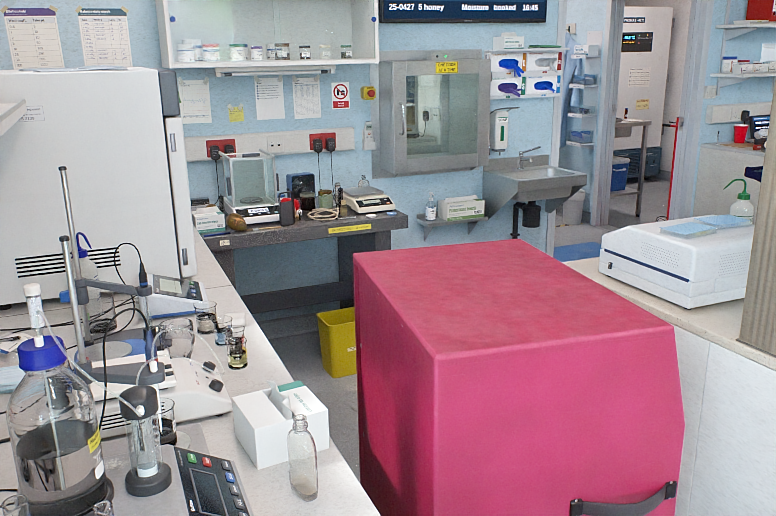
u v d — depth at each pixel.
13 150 1.774
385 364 1.547
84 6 3.175
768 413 1.538
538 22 4.023
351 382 3.401
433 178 4.091
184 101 3.444
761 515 1.591
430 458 1.262
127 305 1.903
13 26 3.089
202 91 3.465
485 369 1.180
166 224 1.968
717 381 1.660
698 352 1.702
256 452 1.132
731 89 4.801
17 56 3.124
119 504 0.907
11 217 1.812
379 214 3.351
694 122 4.737
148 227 1.951
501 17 3.918
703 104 4.739
